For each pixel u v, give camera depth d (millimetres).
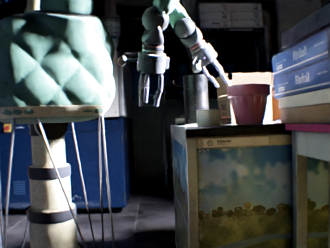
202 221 1088
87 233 2631
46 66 883
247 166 1092
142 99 1084
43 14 879
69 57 909
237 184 1091
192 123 1444
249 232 1091
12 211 3180
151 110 4826
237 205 1091
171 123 4843
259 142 1085
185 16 1325
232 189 1091
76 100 924
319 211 1096
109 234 2598
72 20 888
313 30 886
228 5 4414
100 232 2652
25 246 2332
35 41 867
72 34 897
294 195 1047
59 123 1002
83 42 916
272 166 1094
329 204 1093
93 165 3162
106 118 3193
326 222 1096
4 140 3147
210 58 1335
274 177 1094
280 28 4873
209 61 1336
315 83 931
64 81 907
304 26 935
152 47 1032
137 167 4829
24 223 2913
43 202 993
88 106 947
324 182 1097
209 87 4764
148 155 4833
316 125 855
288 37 1048
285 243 1093
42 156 1004
